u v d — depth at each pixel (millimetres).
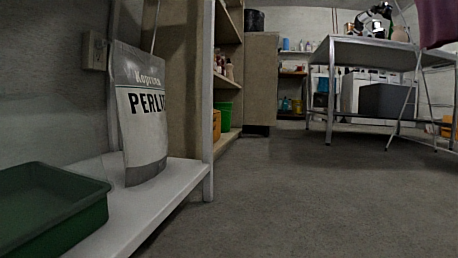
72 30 402
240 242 356
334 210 454
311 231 378
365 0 2657
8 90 260
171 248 329
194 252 323
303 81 3584
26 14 263
